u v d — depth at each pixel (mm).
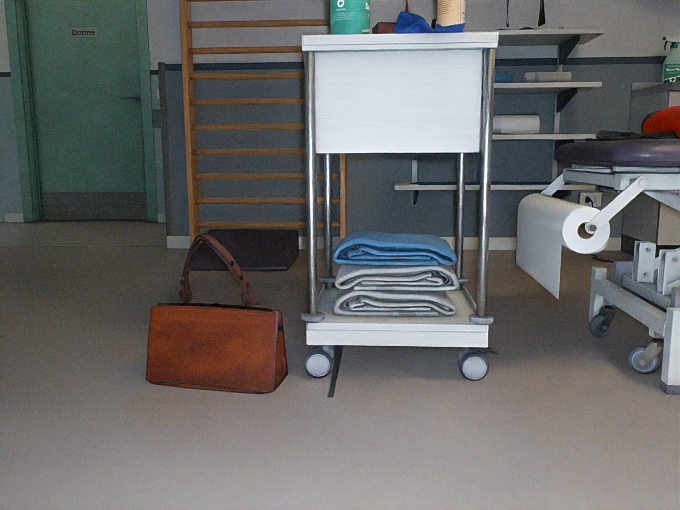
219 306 1534
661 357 1749
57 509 1018
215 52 3477
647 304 1656
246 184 3723
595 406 1416
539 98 3530
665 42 3293
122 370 1669
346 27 1519
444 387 1536
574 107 3525
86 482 1101
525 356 1764
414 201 3525
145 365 1708
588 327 2042
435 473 1125
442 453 1200
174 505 1028
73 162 5313
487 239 1496
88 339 1950
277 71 3603
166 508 1019
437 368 1671
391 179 3660
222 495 1057
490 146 1460
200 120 3679
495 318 2168
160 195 5196
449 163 3623
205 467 1152
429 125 1479
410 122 1481
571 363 1704
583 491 1063
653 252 1775
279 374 1561
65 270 3107
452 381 1576
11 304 2410
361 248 1666
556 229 1526
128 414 1387
